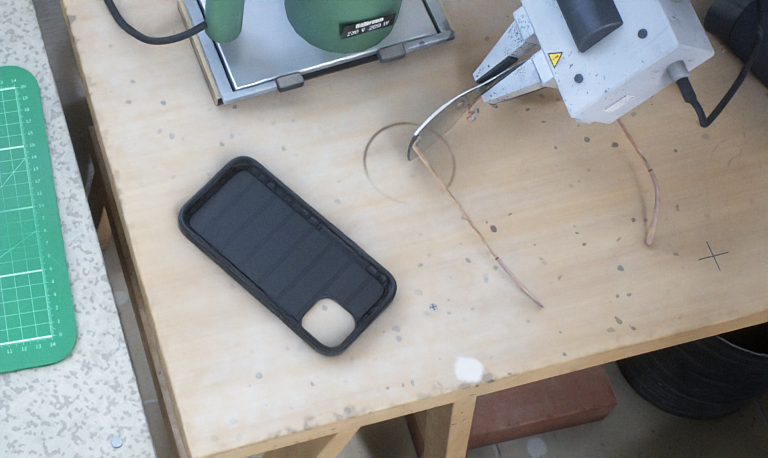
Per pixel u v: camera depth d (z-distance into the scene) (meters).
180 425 0.977
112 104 1.066
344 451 1.786
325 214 1.031
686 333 1.004
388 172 1.046
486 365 0.985
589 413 1.761
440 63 1.085
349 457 1.783
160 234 1.022
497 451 1.790
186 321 0.995
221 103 1.067
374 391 0.976
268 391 0.974
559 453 1.790
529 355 0.988
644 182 1.046
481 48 1.091
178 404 0.970
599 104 0.946
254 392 0.974
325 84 1.076
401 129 1.061
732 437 1.802
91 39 1.089
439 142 1.057
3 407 0.988
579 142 1.059
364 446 1.789
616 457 1.789
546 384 1.760
